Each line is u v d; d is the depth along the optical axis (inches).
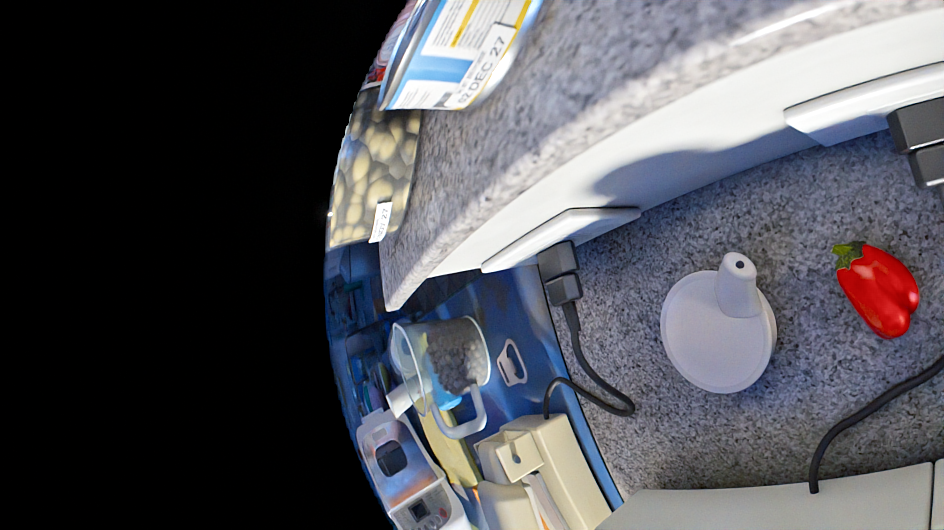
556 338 13.65
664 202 11.72
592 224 9.68
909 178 10.06
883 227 10.36
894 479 9.87
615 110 3.63
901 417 10.82
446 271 8.42
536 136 3.79
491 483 10.13
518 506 10.14
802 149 10.49
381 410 18.09
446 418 18.15
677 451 12.75
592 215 9.13
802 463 11.68
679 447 12.70
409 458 17.60
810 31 3.30
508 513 9.59
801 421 11.51
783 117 7.51
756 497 10.83
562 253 9.97
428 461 19.39
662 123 5.92
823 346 11.09
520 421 13.37
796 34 3.29
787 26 3.13
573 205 8.40
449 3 2.12
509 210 6.71
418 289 77.10
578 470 13.15
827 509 9.37
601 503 13.53
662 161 7.83
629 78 3.41
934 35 5.16
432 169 4.61
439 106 3.48
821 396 11.28
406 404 12.26
